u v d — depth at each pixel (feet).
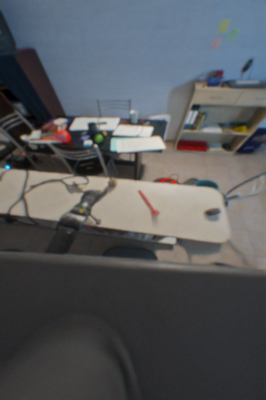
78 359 0.179
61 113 6.712
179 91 5.455
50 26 4.311
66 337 0.228
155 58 4.661
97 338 0.248
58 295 0.288
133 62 4.835
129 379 0.217
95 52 4.729
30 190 2.272
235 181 5.921
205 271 0.310
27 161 6.364
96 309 0.273
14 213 2.010
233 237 4.458
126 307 0.274
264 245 4.285
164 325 0.257
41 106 5.556
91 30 4.271
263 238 4.417
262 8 3.516
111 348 0.240
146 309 0.271
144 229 1.815
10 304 0.281
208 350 0.237
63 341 0.217
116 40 4.396
